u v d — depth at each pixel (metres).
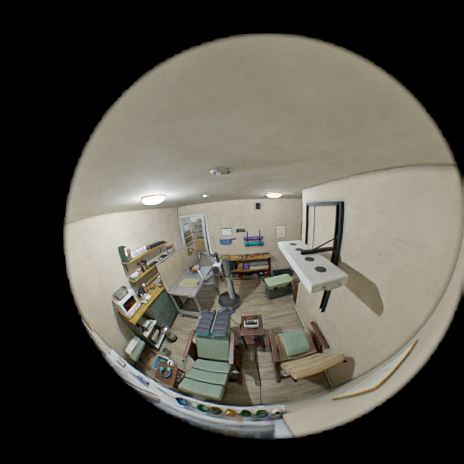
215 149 0.418
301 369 0.552
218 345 1.134
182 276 2.395
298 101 0.165
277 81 0.102
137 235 1.509
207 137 0.309
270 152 0.514
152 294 1.422
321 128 0.275
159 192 0.902
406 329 0.206
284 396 0.558
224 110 0.190
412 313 0.218
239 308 2.477
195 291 1.934
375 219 0.613
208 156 0.474
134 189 0.522
